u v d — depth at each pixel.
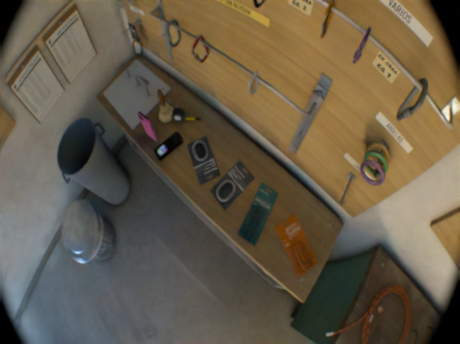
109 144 1.592
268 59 0.616
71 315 1.279
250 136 1.047
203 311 1.367
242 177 0.961
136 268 1.444
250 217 0.908
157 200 1.606
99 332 1.263
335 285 1.028
